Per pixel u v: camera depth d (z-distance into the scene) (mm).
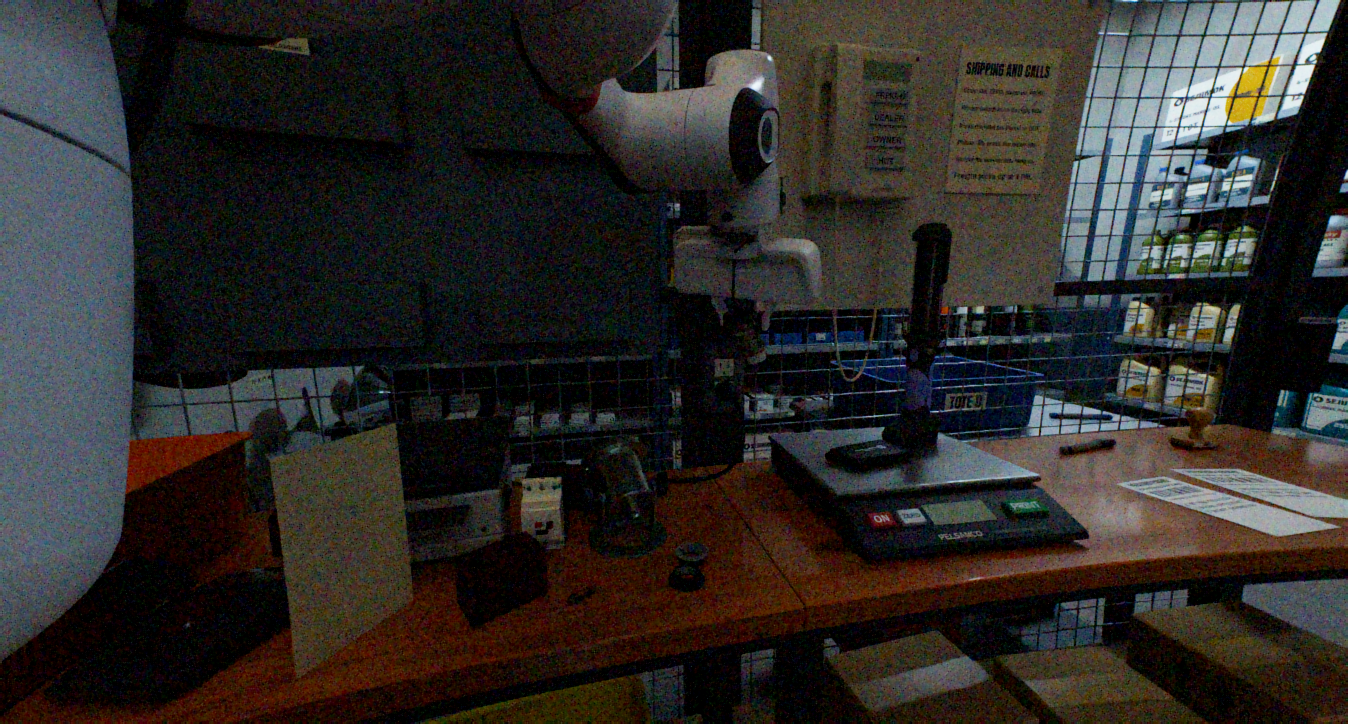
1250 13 2854
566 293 757
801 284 592
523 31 314
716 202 575
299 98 643
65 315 86
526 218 749
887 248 886
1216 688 907
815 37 793
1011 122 895
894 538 570
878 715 737
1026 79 887
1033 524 606
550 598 502
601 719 832
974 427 1184
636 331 817
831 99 747
